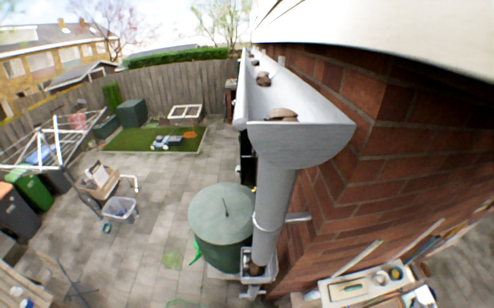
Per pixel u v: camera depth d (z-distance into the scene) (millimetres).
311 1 198
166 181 3040
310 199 436
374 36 97
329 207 323
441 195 320
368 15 97
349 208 308
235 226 1031
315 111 263
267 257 510
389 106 180
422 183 276
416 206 336
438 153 225
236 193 1270
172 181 3045
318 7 181
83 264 1509
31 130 2175
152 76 4729
